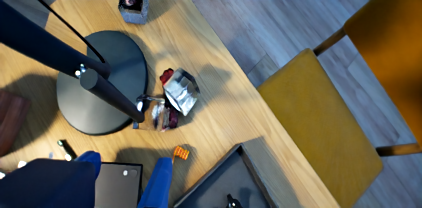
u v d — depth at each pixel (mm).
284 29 1254
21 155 267
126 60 300
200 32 342
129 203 227
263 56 1190
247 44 1199
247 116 313
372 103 1187
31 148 271
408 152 546
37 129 277
